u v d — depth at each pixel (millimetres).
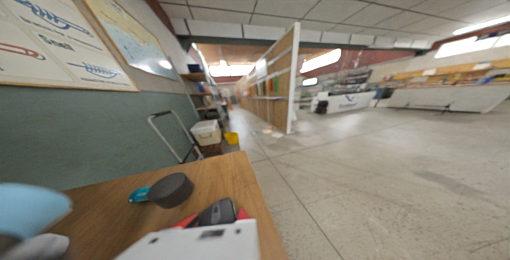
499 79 3091
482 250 502
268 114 2782
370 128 2005
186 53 2277
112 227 170
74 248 148
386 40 3393
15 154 253
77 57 417
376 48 3601
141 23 940
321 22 2309
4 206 54
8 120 257
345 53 6896
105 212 195
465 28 3176
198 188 230
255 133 2246
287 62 1501
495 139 1341
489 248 506
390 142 1477
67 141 337
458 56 3761
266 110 2856
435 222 615
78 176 339
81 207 209
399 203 726
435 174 923
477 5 2194
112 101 507
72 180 325
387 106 3547
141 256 85
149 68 853
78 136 364
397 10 2135
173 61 1433
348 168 1075
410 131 1748
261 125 2795
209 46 5298
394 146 1377
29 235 58
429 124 1956
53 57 354
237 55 6800
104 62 515
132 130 565
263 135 2114
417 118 2317
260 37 2347
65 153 326
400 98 3238
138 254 87
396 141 1489
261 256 126
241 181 238
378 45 3261
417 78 4647
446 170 953
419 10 2193
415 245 535
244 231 102
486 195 729
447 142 1365
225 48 5692
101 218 185
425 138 1502
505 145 1214
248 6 1727
